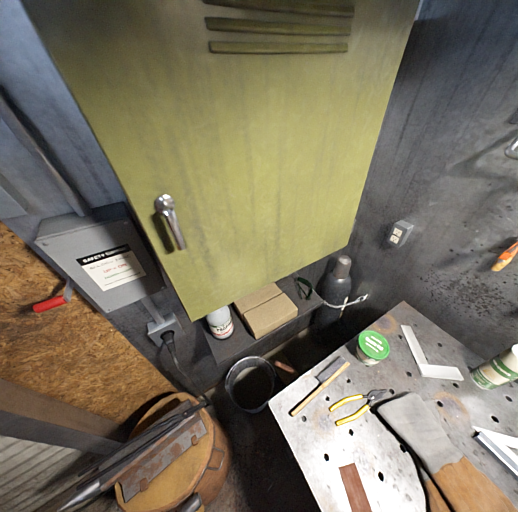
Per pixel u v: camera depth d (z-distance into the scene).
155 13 0.249
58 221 0.499
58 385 0.807
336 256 1.414
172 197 0.369
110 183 0.538
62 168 0.479
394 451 0.627
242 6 0.280
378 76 0.458
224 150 0.372
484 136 0.670
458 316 0.930
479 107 0.659
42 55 0.391
